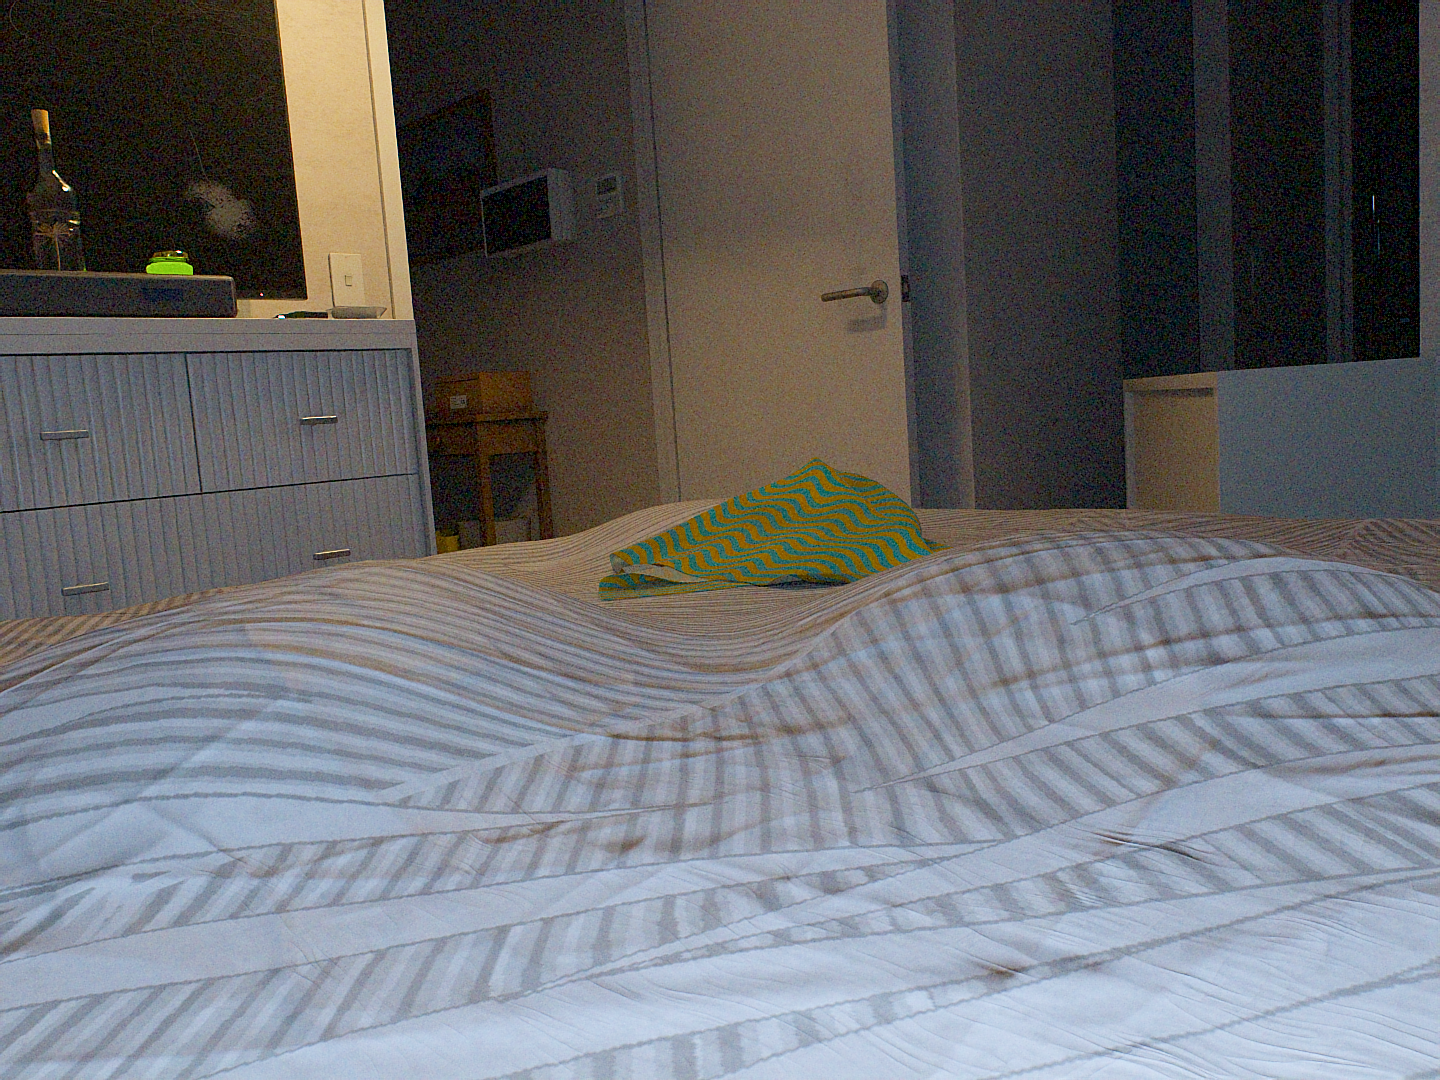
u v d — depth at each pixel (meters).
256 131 2.138
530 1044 0.272
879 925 0.314
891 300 2.617
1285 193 3.871
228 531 1.912
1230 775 0.393
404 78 4.234
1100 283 3.054
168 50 2.029
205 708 0.432
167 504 1.845
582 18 3.478
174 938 0.346
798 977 0.291
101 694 0.450
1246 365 3.702
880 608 0.597
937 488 2.761
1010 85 2.736
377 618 0.521
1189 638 0.495
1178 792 0.384
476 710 0.473
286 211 2.181
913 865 0.348
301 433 1.994
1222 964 0.277
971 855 0.351
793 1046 0.261
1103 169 3.045
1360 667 0.464
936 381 2.725
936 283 2.691
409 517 2.137
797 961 0.299
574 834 0.400
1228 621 0.501
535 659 0.537
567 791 0.438
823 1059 0.255
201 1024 0.297
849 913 0.322
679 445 3.234
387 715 0.450
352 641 0.487
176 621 0.523
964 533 1.244
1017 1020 0.263
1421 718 0.427
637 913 0.335
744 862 0.362
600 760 0.464
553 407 3.827
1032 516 1.307
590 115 3.507
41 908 0.367
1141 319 4.668
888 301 2.624
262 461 1.947
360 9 2.580
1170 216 4.532
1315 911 0.297
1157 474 2.408
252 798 0.404
